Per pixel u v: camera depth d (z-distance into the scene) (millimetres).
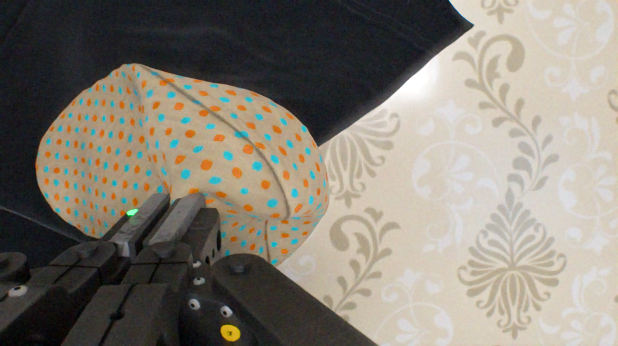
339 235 272
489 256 276
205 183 140
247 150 147
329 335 74
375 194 269
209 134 148
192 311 95
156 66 213
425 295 279
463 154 267
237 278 91
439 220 272
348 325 76
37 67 244
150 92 165
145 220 121
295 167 159
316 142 192
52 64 240
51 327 79
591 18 257
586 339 285
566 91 262
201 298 93
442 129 264
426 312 280
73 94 232
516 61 259
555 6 255
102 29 226
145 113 164
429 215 271
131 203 200
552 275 278
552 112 264
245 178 144
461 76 260
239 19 235
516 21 256
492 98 262
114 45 222
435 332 282
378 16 242
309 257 274
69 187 228
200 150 143
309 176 164
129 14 231
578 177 270
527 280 278
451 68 259
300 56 223
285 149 159
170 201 136
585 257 277
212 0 241
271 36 231
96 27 227
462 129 264
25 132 239
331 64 221
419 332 282
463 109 263
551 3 255
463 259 276
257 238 193
